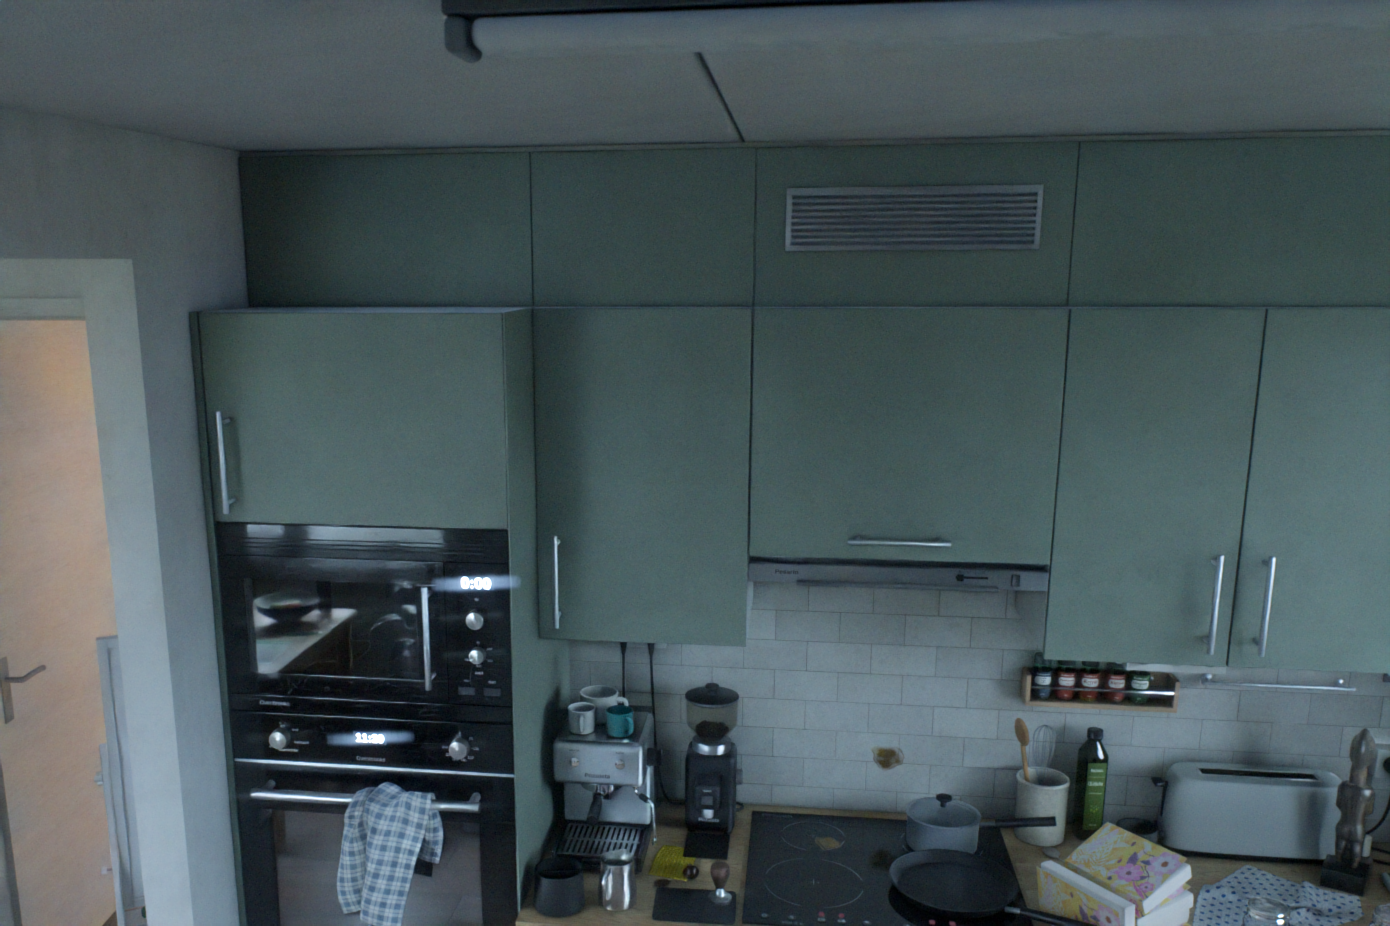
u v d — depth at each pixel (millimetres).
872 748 2893
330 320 2269
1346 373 2238
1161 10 961
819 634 2850
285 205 2498
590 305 2450
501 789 2432
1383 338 2215
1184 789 2672
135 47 1289
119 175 2067
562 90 1631
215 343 2314
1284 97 1741
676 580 2519
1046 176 2268
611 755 2596
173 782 2334
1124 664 2579
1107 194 2259
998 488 2379
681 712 2945
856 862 2669
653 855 2716
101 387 2175
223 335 2308
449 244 2465
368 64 1408
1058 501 2367
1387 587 2310
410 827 2399
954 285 2336
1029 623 2594
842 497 2429
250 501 2375
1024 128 2137
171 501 2269
